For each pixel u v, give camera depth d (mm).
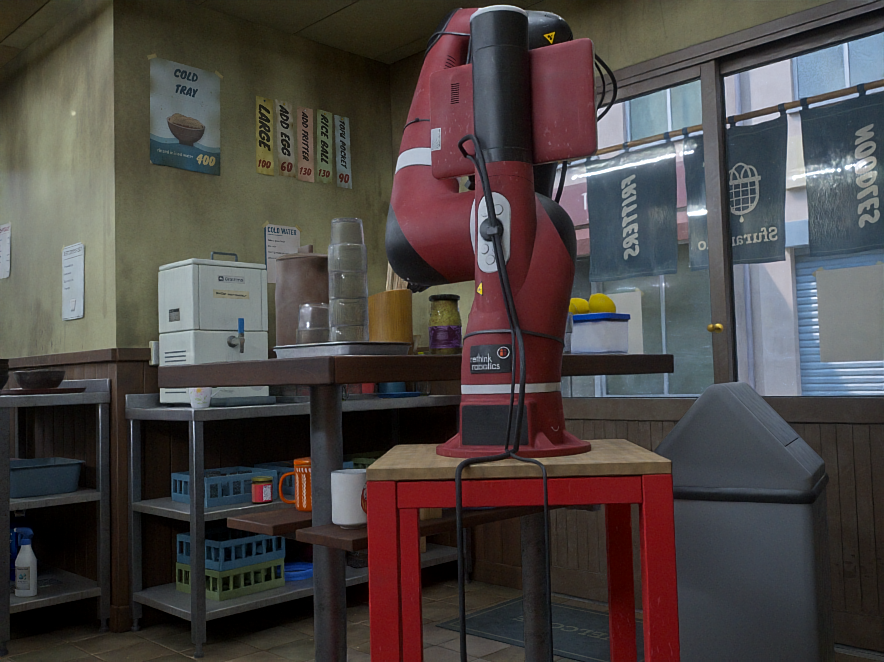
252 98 3629
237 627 3120
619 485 1007
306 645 2885
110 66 3229
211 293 3068
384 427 4035
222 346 3086
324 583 1588
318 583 1593
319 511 1597
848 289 2734
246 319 3163
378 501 1017
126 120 3231
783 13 2815
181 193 3373
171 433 3285
